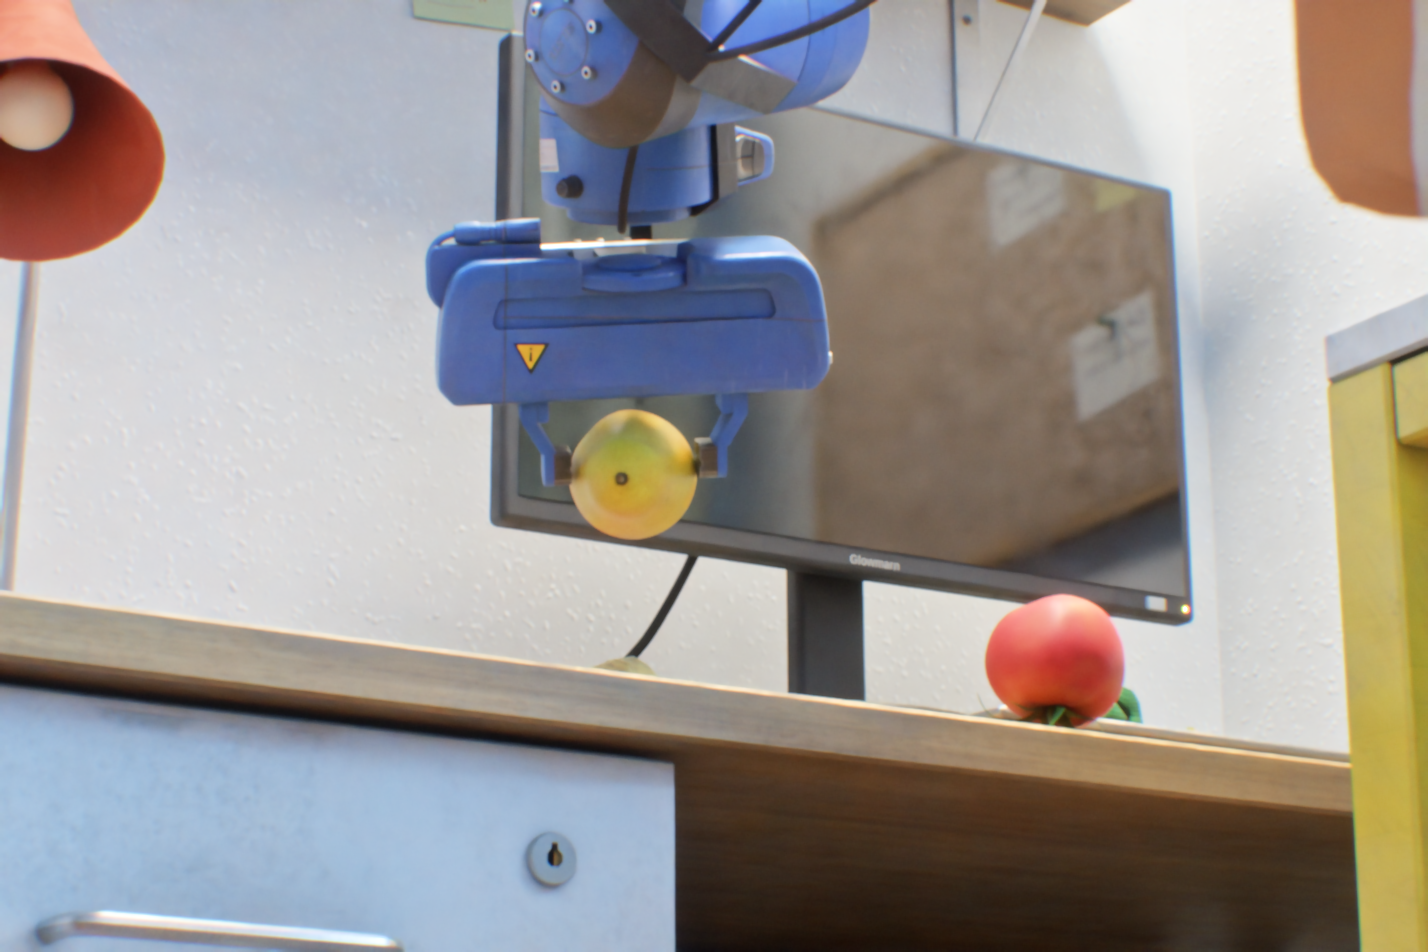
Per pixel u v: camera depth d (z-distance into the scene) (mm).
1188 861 1482
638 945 1163
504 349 1479
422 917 1116
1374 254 2089
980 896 1594
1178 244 2251
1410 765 819
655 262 1489
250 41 1862
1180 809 1334
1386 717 830
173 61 1829
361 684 1103
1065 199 1915
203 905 1070
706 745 1183
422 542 1842
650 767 1185
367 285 1865
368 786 1117
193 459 1772
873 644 2008
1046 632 1299
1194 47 2299
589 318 1484
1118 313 1915
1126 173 2240
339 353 1843
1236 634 2160
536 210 1702
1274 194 2192
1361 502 851
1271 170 2199
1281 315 2167
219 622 1079
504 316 1477
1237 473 2185
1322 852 1460
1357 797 836
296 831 1097
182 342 1787
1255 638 2142
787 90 1371
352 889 1103
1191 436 2210
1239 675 2151
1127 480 1884
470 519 1864
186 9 1843
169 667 1064
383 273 1873
